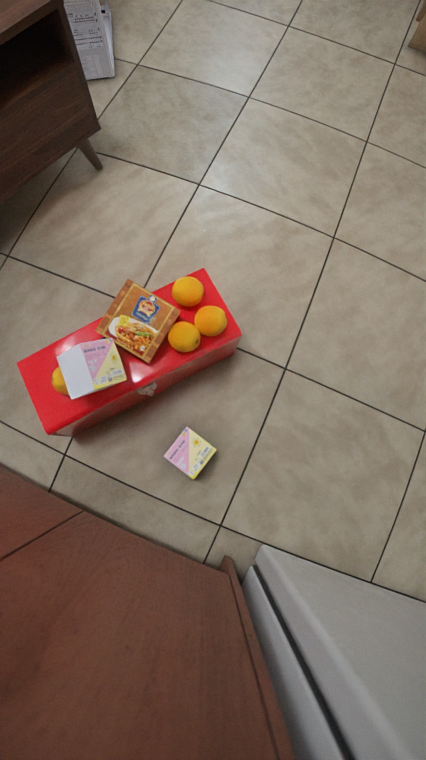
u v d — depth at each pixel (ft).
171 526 2.988
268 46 3.889
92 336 2.610
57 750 0.676
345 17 3.996
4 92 2.271
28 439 3.090
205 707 0.988
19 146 2.565
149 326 2.446
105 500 3.017
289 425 3.134
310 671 1.353
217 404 3.158
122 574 1.750
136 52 3.852
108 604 1.392
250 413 3.148
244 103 3.718
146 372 2.571
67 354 2.230
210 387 3.181
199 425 3.128
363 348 3.254
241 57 3.850
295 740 1.163
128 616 1.364
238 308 3.299
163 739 0.811
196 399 3.163
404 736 0.836
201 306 2.653
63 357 2.257
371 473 3.072
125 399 2.721
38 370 2.566
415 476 3.067
